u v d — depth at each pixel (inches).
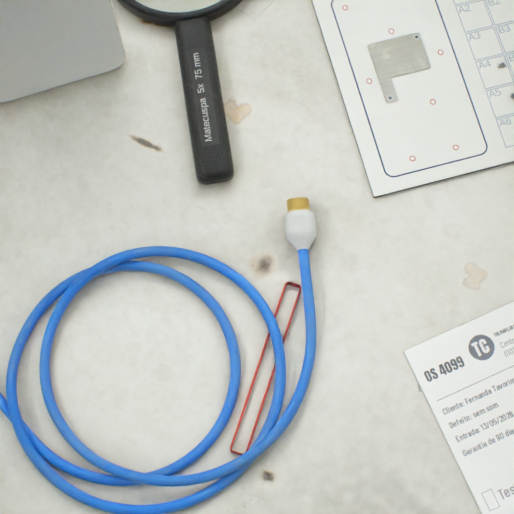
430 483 22.19
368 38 24.69
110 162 24.11
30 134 24.32
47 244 23.65
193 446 22.47
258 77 24.58
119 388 22.81
